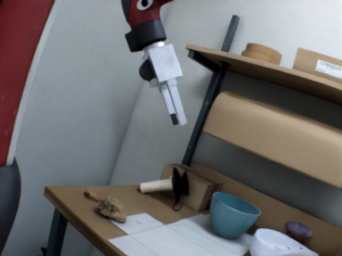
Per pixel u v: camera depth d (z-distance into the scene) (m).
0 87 0.224
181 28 1.618
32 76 0.222
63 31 1.221
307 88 1.051
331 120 1.117
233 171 1.349
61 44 1.238
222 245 0.906
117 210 0.826
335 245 1.002
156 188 1.147
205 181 1.200
